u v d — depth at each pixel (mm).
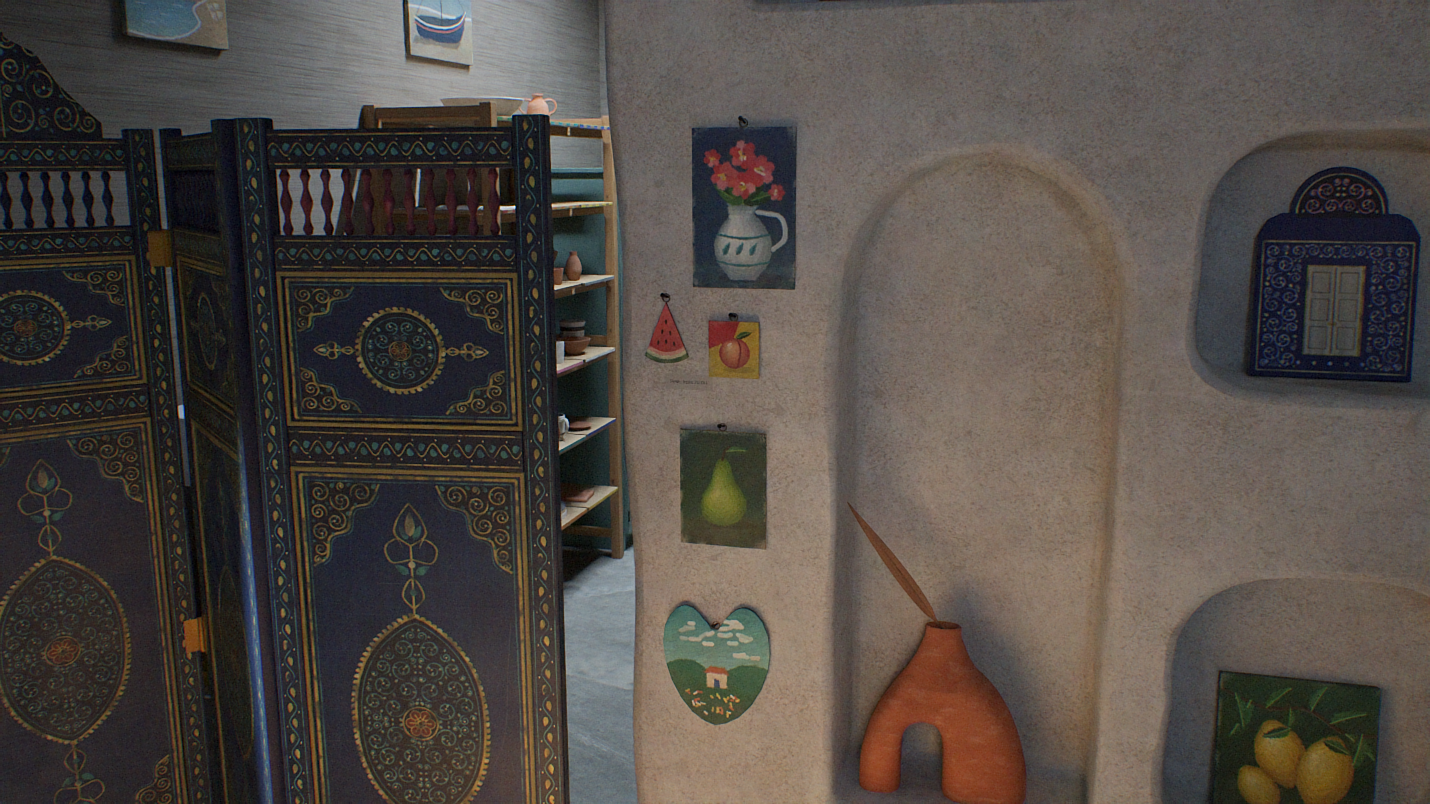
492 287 1487
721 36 1576
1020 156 1512
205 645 1969
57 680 1862
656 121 1622
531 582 1547
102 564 1877
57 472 1819
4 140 1708
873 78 1531
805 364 1625
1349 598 1641
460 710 1603
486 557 1556
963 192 1689
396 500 1557
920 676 1718
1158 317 1485
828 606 1682
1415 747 1652
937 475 1774
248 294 1521
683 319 1664
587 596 5014
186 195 1750
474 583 1565
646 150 1633
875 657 1854
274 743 1660
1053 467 1723
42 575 1827
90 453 1843
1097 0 1439
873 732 1748
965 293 1714
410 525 1561
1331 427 1452
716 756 1774
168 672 1963
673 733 1788
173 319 3320
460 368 1512
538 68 5547
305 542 1584
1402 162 1527
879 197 1561
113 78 3066
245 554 1670
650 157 1634
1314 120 1396
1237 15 1399
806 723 1722
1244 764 1687
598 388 5497
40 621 1835
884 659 1850
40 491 1808
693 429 1682
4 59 1696
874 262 1742
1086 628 1752
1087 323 1673
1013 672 1796
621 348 5438
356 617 1595
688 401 1684
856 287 1720
